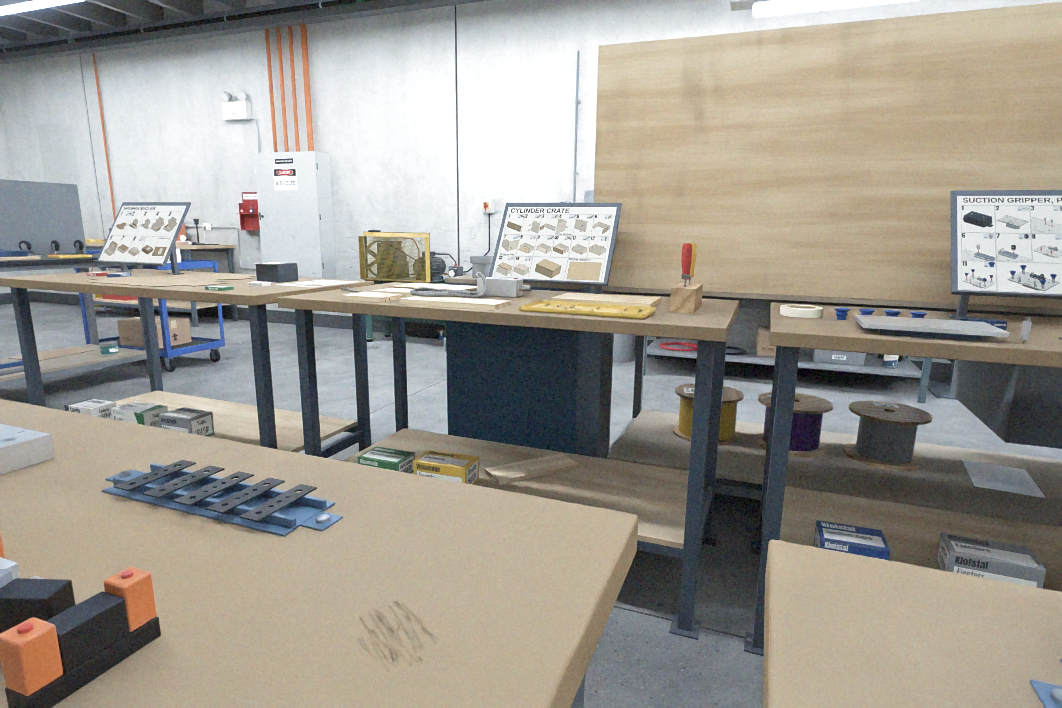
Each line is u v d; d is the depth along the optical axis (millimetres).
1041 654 331
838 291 1977
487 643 333
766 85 1940
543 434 2493
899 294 1916
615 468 2160
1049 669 320
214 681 302
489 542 440
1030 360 1236
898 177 1858
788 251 2009
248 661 316
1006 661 325
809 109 1909
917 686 306
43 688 280
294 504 491
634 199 2158
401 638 336
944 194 1824
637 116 2100
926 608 370
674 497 1932
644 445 2566
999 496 2117
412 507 493
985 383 2180
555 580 394
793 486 2189
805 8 2264
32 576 389
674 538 1674
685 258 1707
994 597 383
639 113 2096
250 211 6599
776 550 435
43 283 2329
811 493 1978
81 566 401
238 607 361
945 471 2335
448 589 382
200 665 313
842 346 1358
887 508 1878
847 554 431
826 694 300
